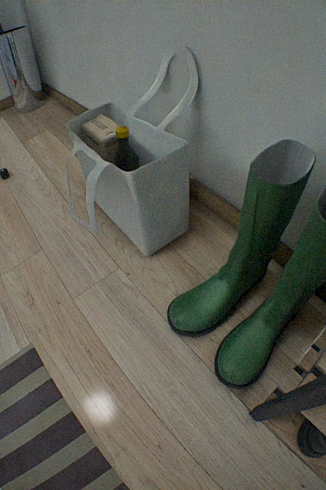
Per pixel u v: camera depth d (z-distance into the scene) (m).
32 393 0.515
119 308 0.655
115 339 0.605
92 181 0.598
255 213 0.451
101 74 0.957
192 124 0.724
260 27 0.413
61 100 1.437
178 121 0.764
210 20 0.483
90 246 0.780
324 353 0.343
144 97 0.704
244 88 0.527
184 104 0.644
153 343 0.597
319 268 0.396
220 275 0.595
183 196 0.681
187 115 0.719
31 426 0.468
